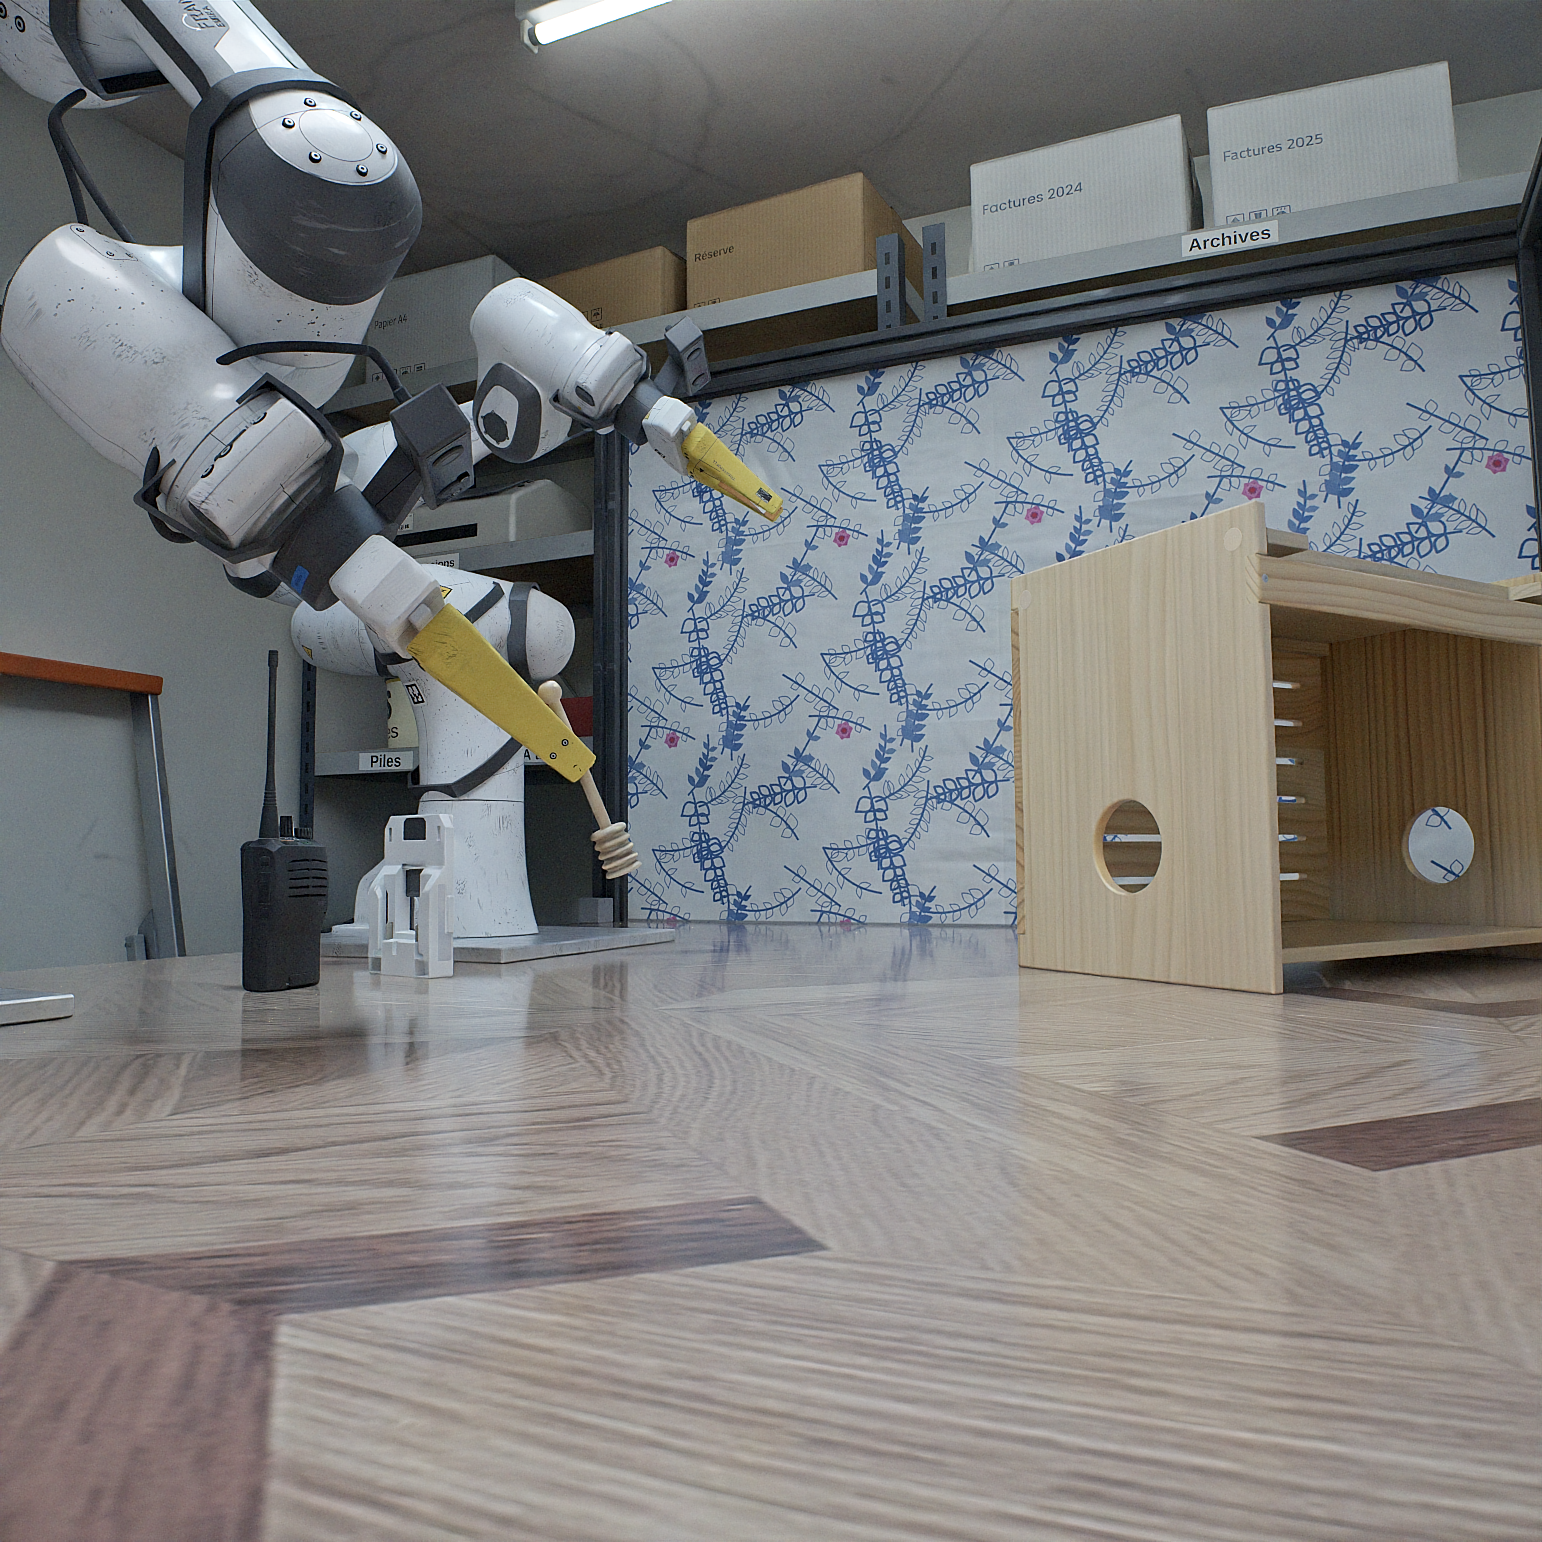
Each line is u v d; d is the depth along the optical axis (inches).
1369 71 74.93
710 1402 7.85
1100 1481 6.74
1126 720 35.54
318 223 21.73
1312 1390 7.83
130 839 79.14
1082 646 37.29
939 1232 11.49
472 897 48.25
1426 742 43.01
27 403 73.12
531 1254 10.90
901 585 66.31
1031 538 63.45
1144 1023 25.79
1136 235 70.13
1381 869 44.50
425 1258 10.77
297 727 93.06
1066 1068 20.42
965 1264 10.55
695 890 70.45
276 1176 13.56
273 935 33.04
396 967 37.72
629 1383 8.15
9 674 68.78
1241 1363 8.31
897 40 72.85
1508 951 40.07
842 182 77.74
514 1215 12.12
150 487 22.28
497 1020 27.17
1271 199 67.09
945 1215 12.04
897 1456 7.09
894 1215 12.07
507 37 72.16
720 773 70.24
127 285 22.10
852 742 66.96
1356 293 57.40
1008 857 62.95
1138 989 32.43
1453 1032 23.57
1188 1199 12.44
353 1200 12.62
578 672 104.53
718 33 72.14
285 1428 7.42
